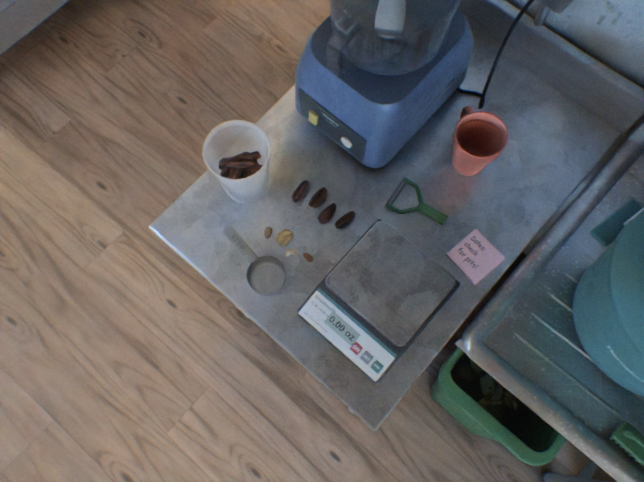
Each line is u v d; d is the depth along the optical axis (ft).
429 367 6.406
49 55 7.604
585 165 3.922
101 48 7.638
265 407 6.292
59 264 6.786
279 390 6.342
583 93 3.955
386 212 3.834
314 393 6.330
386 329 3.378
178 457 6.157
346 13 3.531
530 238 3.775
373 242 3.538
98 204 7.003
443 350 6.460
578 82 3.914
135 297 6.663
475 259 3.702
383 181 3.901
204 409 6.293
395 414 6.262
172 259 6.793
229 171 3.646
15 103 7.401
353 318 3.478
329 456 6.144
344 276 3.475
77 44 7.653
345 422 6.241
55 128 7.301
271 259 3.679
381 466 6.114
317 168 3.933
